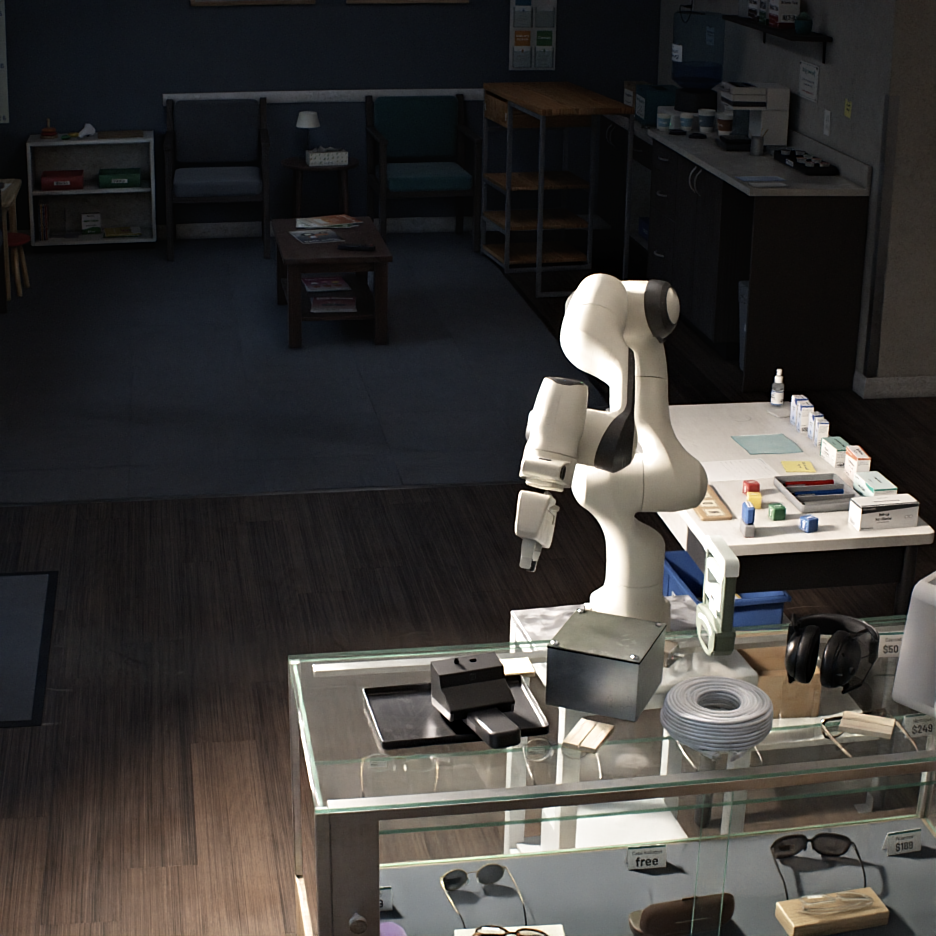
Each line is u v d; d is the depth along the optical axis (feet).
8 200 28.293
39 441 22.065
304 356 25.840
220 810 13.729
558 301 29.156
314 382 24.618
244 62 32.386
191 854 13.102
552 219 31.418
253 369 25.178
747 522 12.742
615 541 10.727
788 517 13.176
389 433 22.568
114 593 17.662
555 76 33.509
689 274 26.747
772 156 26.046
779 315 24.186
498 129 31.537
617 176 32.741
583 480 10.585
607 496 10.572
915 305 24.036
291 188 33.386
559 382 9.345
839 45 24.527
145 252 32.244
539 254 29.046
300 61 32.565
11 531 19.177
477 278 30.585
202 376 24.821
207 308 28.409
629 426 9.537
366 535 19.273
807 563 12.944
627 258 29.512
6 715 15.089
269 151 33.061
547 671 8.863
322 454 21.764
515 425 22.957
